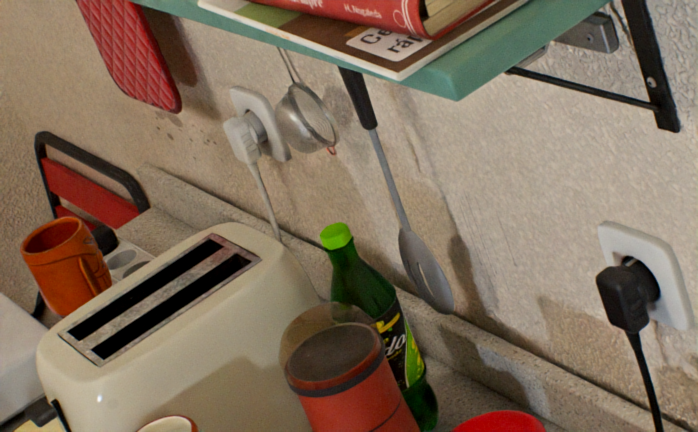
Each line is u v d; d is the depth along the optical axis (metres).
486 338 1.505
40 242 1.814
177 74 1.900
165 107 1.835
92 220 2.622
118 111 2.176
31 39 2.338
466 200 1.443
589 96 1.182
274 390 1.508
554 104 1.228
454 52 0.922
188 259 1.574
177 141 2.036
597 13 1.116
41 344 1.518
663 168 1.152
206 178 2.020
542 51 1.151
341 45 0.977
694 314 1.226
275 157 1.755
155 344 1.442
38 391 1.796
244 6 1.098
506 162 1.342
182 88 1.912
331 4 0.997
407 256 1.466
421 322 1.590
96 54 2.120
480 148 1.367
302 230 1.835
